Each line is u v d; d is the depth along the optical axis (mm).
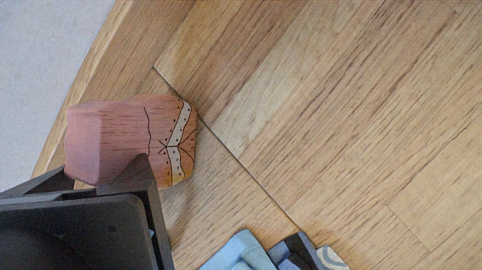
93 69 248
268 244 229
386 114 185
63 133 275
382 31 185
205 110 261
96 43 246
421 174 172
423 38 171
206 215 260
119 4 232
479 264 149
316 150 211
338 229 201
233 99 246
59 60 243
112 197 109
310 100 213
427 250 167
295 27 218
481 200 151
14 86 230
